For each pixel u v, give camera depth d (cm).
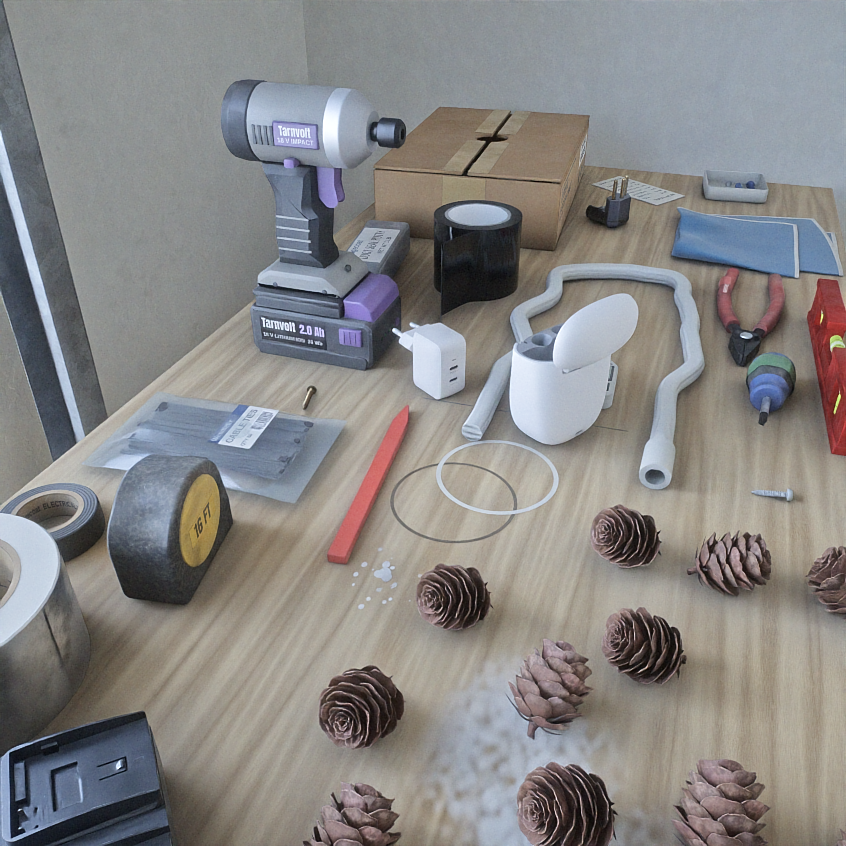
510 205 80.4
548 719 37.3
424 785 36.5
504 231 75.5
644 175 112.6
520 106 121.4
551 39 115.0
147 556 43.0
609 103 116.9
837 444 56.9
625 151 119.7
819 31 103.8
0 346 81.2
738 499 53.3
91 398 80.3
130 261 97.5
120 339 98.4
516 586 46.8
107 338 96.2
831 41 103.9
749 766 37.2
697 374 65.1
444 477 55.5
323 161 60.3
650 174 112.9
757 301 78.5
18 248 74.5
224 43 107.3
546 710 37.0
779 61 107.0
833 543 49.7
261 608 45.5
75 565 48.5
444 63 121.9
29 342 78.1
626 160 120.3
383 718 37.3
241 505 53.1
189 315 111.3
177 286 107.4
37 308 78.1
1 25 62.1
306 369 68.0
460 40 119.3
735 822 31.8
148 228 99.6
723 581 46.2
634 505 52.9
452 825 34.9
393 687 37.8
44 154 81.9
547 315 76.2
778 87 108.6
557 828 31.5
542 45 115.9
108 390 98.1
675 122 115.3
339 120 57.8
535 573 47.7
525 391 55.1
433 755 37.8
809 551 49.1
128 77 91.3
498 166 89.1
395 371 67.6
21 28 76.5
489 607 42.9
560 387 54.3
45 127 81.4
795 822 35.0
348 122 58.1
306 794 36.2
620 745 38.1
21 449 86.4
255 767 37.3
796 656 42.5
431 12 118.6
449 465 56.6
